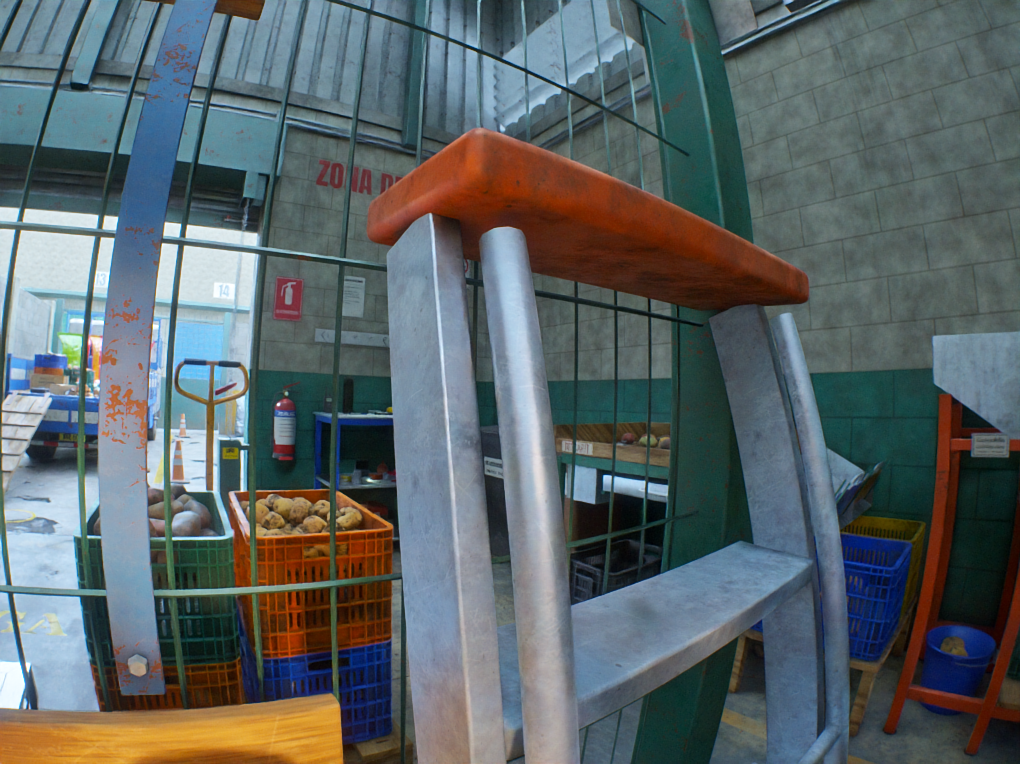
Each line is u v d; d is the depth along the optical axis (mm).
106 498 191
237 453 2942
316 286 3461
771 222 2125
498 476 3142
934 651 958
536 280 3781
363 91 3821
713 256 285
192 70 218
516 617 175
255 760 187
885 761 782
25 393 4343
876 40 1510
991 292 1190
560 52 3717
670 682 466
